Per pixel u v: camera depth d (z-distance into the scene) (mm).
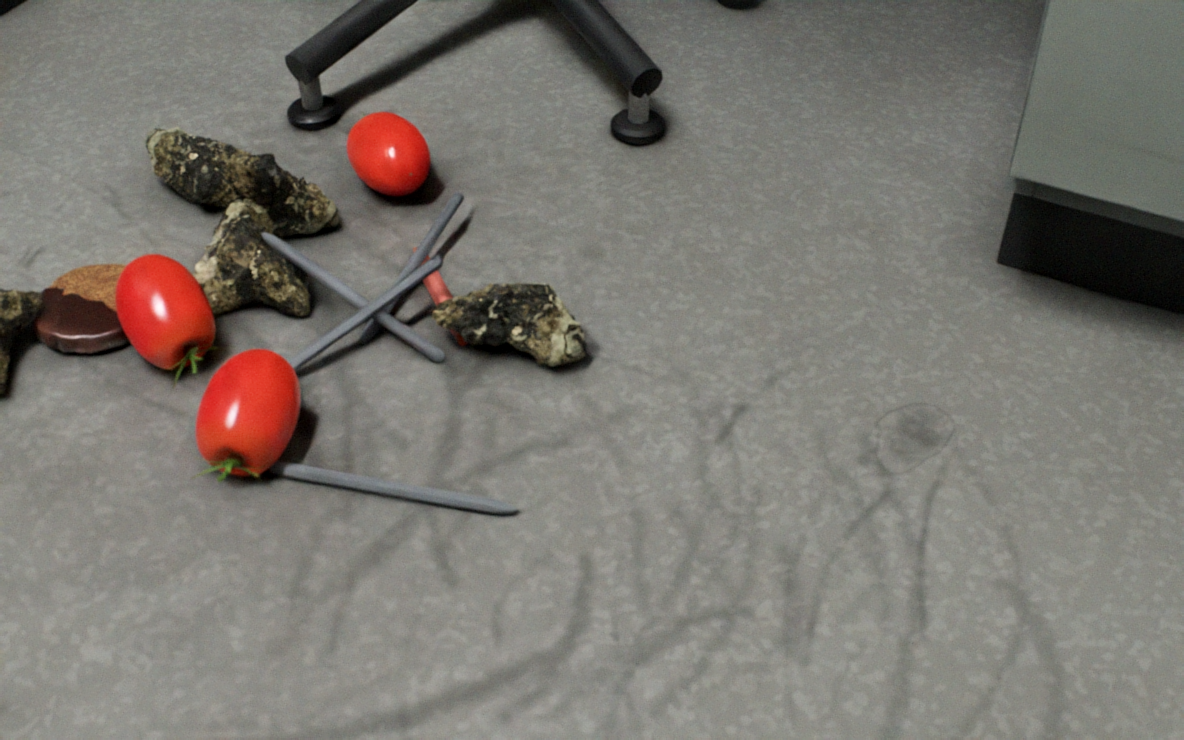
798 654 631
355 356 794
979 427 751
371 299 836
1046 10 696
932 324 822
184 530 687
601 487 714
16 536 681
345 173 946
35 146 977
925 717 603
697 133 990
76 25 1132
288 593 656
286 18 1135
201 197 892
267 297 815
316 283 848
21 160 962
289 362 770
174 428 745
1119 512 701
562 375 783
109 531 685
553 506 703
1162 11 649
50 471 718
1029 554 679
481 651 631
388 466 725
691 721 602
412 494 701
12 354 793
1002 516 699
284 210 861
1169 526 693
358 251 875
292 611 648
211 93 1035
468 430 747
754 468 726
